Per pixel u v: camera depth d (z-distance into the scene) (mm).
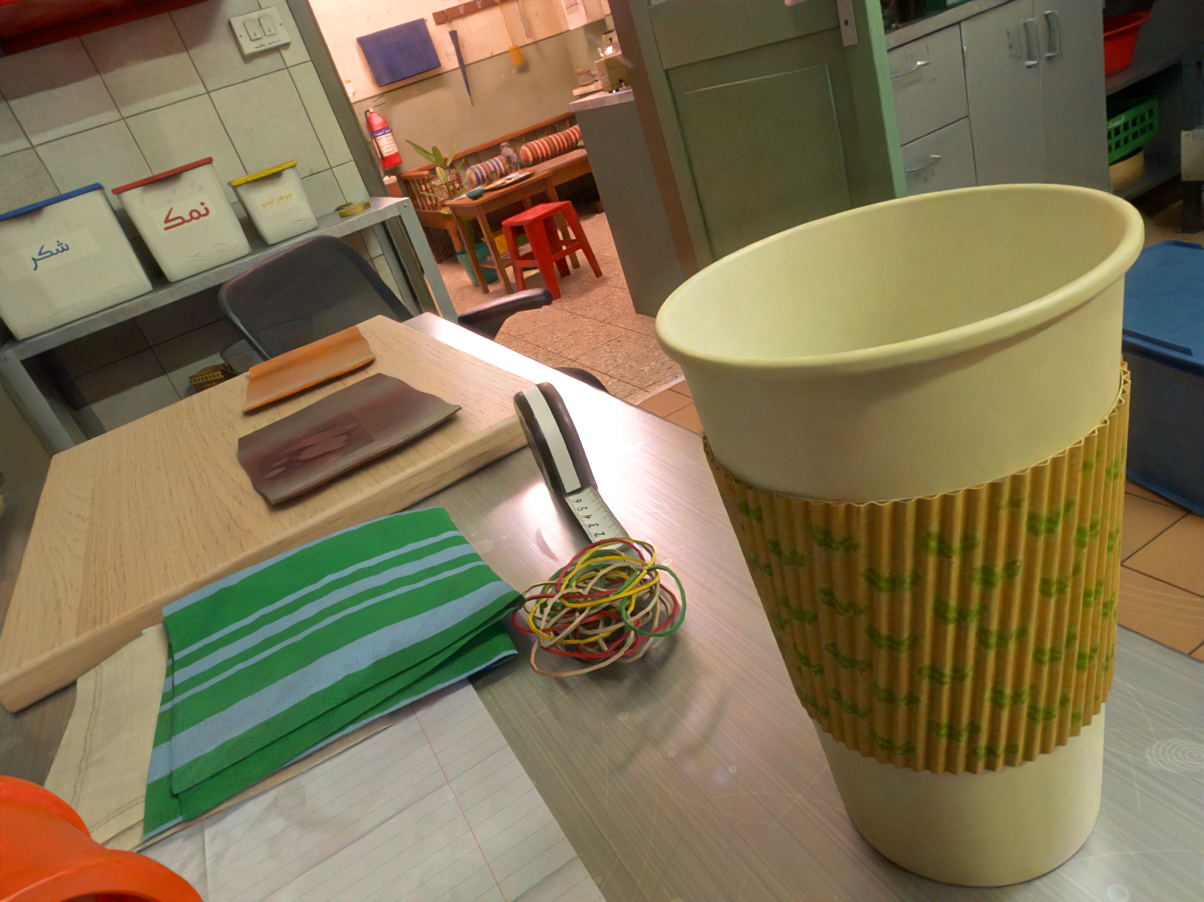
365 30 5737
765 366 138
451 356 660
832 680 181
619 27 2638
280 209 1887
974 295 199
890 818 200
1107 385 146
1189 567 1456
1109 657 178
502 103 6284
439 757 296
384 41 5720
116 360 2106
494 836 258
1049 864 198
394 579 398
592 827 250
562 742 285
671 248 3179
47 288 1713
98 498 613
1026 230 182
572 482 430
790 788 241
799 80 2013
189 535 494
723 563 347
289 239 1917
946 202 193
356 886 257
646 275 3463
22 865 207
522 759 284
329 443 555
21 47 1857
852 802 213
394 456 506
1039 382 135
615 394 2954
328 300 1694
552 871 241
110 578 473
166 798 307
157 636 414
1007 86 2348
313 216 1929
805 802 236
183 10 1977
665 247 3215
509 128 6357
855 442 141
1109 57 2675
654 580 325
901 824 199
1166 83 2889
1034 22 2285
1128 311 1652
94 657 425
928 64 2152
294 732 317
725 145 2372
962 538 147
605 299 4069
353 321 1729
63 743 375
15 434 1640
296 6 2073
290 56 2100
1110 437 149
